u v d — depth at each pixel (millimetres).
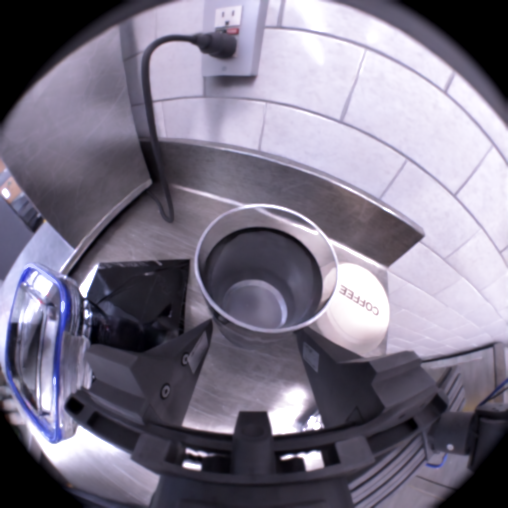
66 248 160
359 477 71
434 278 249
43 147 58
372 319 140
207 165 236
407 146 127
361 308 145
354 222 222
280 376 158
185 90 157
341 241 261
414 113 92
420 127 100
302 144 191
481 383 211
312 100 137
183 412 64
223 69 111
